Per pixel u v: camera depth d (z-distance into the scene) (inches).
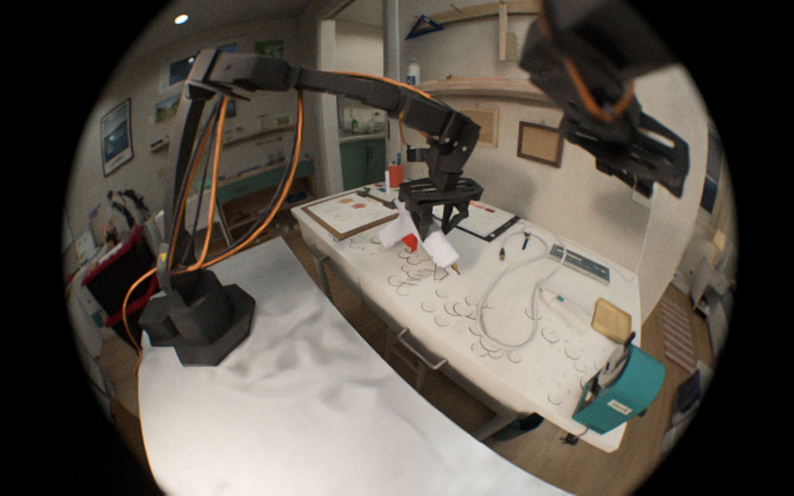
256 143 66.90
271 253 19.97
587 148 5.56
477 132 10.32
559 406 7.74
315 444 6.77
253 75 5.35
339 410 8.44
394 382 9.88
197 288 10.53
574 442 6.05
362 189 37.49
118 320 20.62
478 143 27.68
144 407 4.09
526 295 15.36
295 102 69.32
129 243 24.29
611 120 2.63
